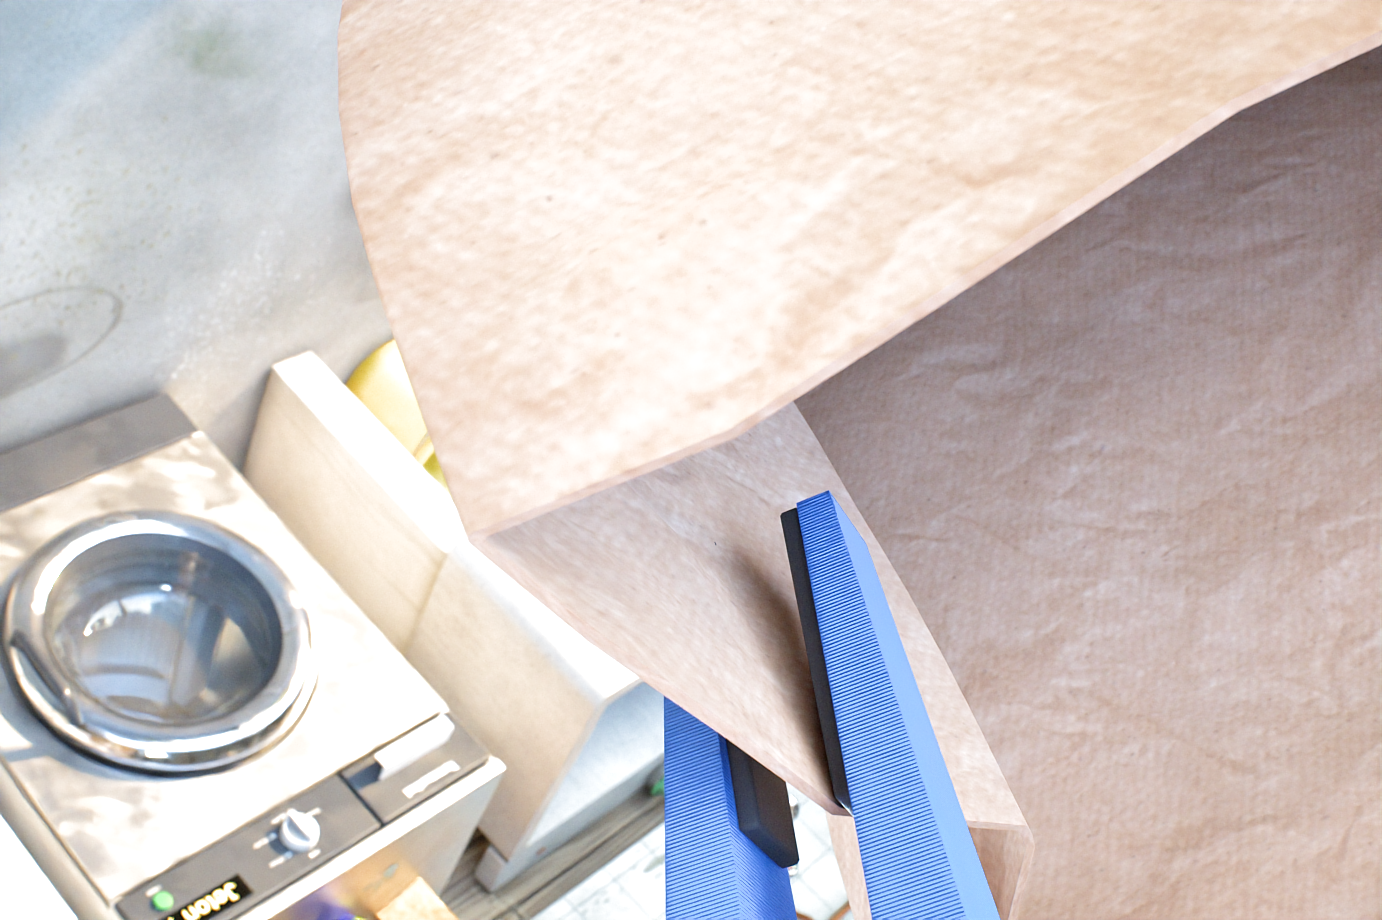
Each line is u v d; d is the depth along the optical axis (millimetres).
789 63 118
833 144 110
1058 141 101
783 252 105
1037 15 110
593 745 3044
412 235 120
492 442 104
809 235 105
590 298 109
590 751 3032
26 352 2295
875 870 130
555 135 123
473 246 118
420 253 119
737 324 103
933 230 100
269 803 2159
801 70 117
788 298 103
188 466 2514
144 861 2024
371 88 136
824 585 151
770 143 113
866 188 106
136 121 2139
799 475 192
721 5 124
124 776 2098
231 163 2356
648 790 3206
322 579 2465
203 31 2114
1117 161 96
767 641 154
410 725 2341
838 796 138
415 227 121
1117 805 242
